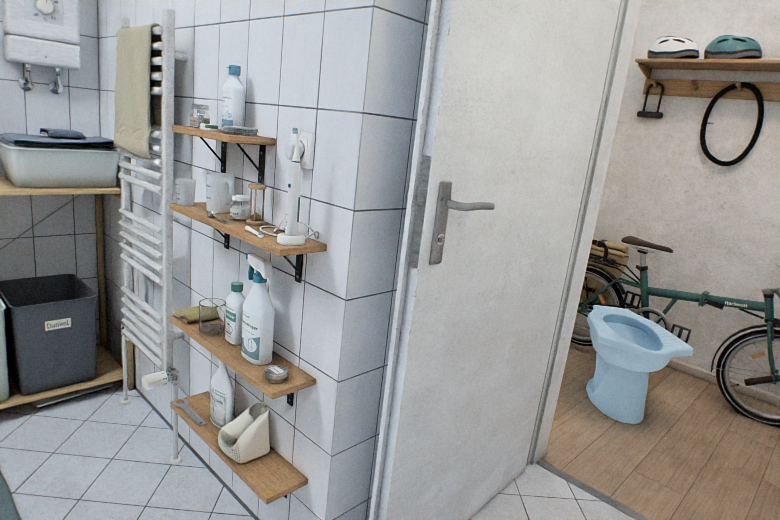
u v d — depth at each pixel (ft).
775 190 8.599
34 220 6.760
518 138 4.143
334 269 3.824
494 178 4.019
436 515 4.779
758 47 8.133
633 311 9.788
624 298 9.914
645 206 10.094
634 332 8.686
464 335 4.296
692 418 8.118
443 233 3.647
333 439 4.069
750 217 8.894
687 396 8.871
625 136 10.209
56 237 7.001
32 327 6.039
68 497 5.063
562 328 6.012
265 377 3.993
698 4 9.068
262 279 4.133
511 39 3.710
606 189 10.588
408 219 3.500
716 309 9.420
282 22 3.938
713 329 9.489
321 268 3.931
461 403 4.573
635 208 10.230
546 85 4.272
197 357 5.643
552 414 6.515
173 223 5.698
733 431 7.847
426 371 3.987
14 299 6.741
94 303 6.498
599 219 10.758
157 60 4.794
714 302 8.467
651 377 9.486
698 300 8.717
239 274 4.802
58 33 6.161
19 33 5.897
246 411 4.713
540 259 5.065
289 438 4.516
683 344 7.596
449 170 3.544
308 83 3.799
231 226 4.051
